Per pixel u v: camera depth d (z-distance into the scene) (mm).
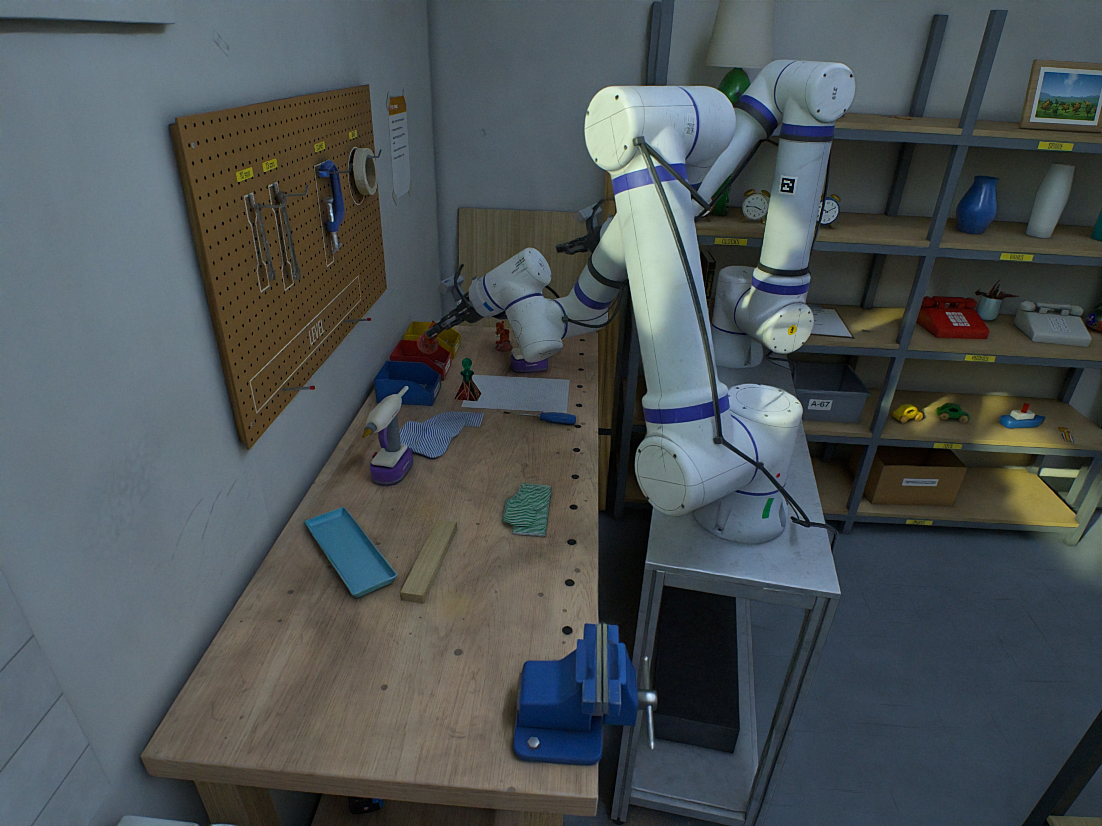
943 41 2319
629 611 2435
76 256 795
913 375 2946
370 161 1706
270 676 1069
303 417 1506
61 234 769
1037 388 2936
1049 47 2302
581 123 2535
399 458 1549
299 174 1355
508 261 1587
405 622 1180
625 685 932
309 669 1084
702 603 2134
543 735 977
